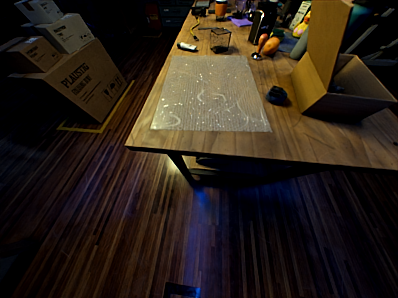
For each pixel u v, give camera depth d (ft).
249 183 3.510
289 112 1.224
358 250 2.714
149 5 8.581
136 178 3.641
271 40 1.678
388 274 2.512
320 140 1.047
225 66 1.704
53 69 3.225
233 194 3.363
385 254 2.672
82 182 3.605
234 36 2.249
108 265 2.654
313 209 3.143
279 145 1.028
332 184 3.457
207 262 2.653
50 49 3.273
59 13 3.450
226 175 2.973
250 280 2.500
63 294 2.443
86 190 3.484
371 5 1.074
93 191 3.467
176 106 1.298
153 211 3.180
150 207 3.230
